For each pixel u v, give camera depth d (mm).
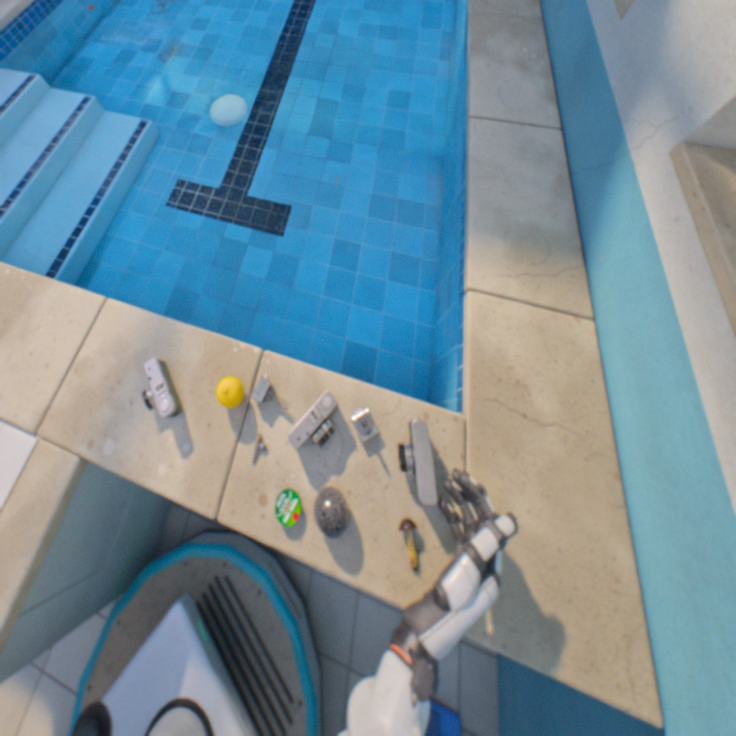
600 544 664
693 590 547
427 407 806
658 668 583
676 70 738
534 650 605
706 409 569
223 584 1074
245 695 956
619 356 776
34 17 2178
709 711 500
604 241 886
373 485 742
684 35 731
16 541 751
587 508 692
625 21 937
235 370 888
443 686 1081
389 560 681
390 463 759
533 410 783
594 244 925
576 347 840
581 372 812
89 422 858
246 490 759
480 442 763
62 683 1162
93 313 1004
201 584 1079
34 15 2176
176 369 903
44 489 795
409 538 679
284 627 1015
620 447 735
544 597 636
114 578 1077
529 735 886
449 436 774
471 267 967
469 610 535
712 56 657
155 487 778
